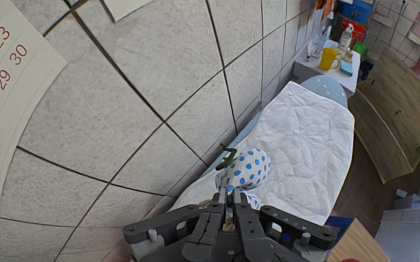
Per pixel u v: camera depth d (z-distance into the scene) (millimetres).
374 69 750
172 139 275
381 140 716
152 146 244
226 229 289
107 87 133
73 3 54
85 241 205
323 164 307
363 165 885
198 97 264
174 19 141
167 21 137
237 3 184
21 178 71
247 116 499
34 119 74
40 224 102
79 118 121
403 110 558
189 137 314
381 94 775
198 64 216
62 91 91
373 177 795
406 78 445
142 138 217
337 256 275
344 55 505
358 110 924
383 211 612
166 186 358
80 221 178
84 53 92
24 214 75
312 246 51
